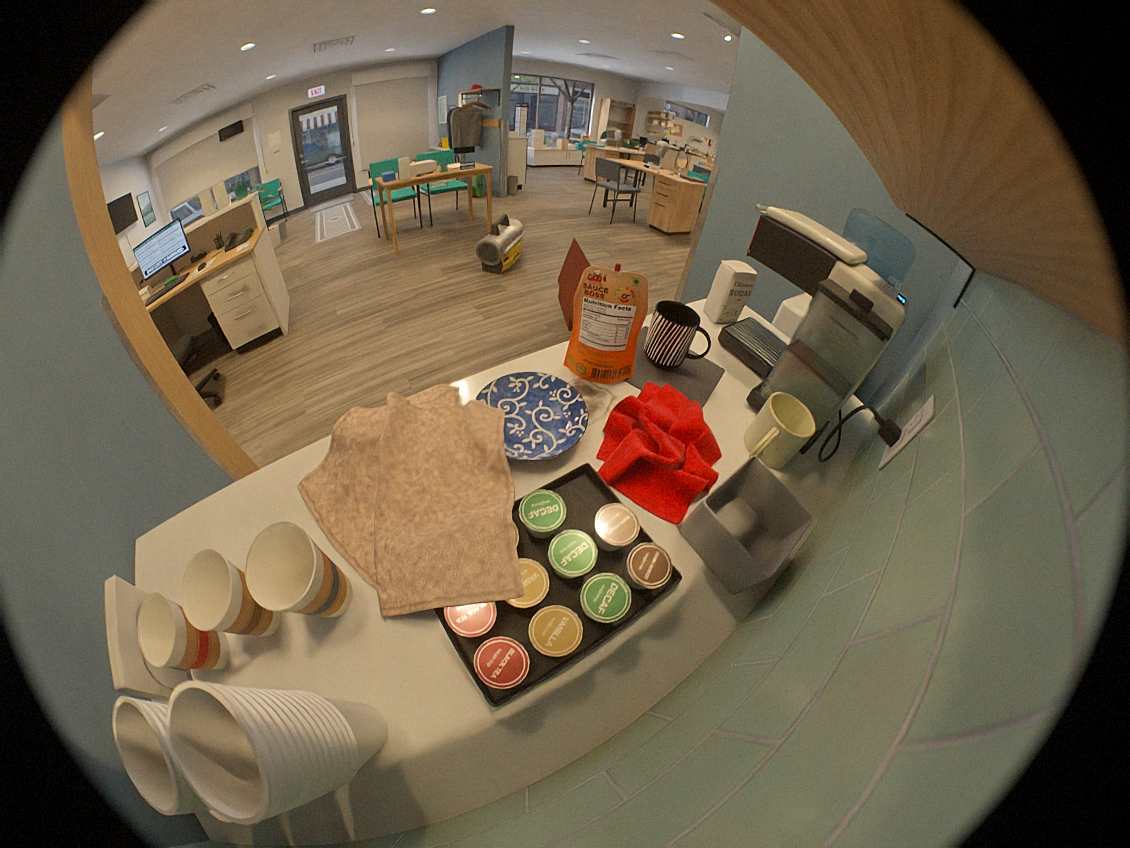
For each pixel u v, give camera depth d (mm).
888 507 214
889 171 149
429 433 457
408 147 4977
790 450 436
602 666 300
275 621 267
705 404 558
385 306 2269
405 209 3986
